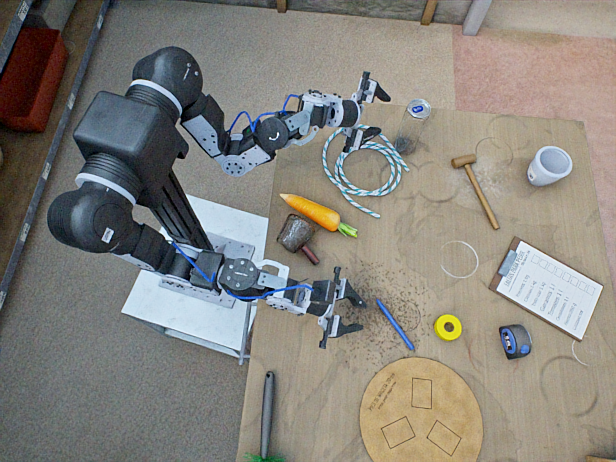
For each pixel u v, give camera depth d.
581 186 1.130
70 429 1.655
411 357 0.959
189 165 2.091
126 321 1.810
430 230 1.072
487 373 0.951
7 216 1.838
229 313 1.361
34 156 1.948
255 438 0.890
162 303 1.367
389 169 1.133
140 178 0.732
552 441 0.904
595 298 1.014
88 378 1.724
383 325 0.983
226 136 0.956
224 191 2.045
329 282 0.805
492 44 2.430
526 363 0.961
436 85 2.312
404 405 0.917
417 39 2.427
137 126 0.695
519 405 0.928
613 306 1.014
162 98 0.759
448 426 0.904
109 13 2.433
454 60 2.379
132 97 0.747
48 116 2.016
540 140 1.179
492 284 1.020
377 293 1.010
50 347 1.763
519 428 0.911
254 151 0.911
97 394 1.703
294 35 2.412
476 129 1.187
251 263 0.839
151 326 1.525
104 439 1.646
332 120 0.892
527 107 2.276
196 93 0.814
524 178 1.134
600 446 0.903
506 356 0.961
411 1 2.361
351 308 0.995
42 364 1.738
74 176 2.051
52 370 1.731
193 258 0.878
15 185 1.893
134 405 1.692
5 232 1.812
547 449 0.898
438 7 2.381
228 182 2.063
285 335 0.968
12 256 1.779
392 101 2.265
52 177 2.046
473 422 0.908
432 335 0.978
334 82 2.300
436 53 2.394
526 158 1.157
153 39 2.373
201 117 0.852
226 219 1.478
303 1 2.419
